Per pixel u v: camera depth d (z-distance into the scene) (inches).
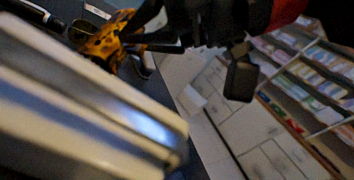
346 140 55.43
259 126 70.77
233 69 6.10
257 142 70.14
